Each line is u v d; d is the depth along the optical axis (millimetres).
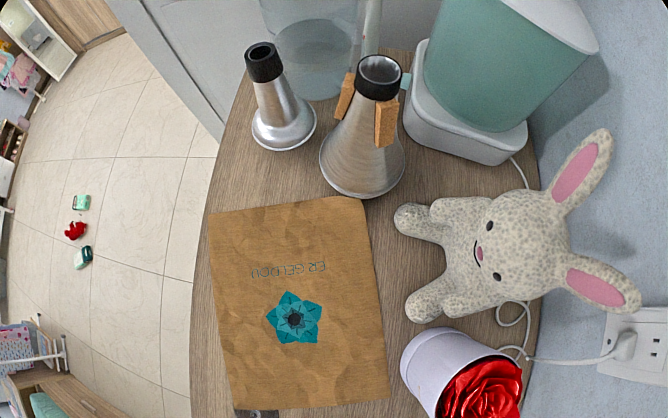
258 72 198
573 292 118
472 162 332
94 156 1194
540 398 224
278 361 278
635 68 106
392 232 312
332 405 264
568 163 118
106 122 1251
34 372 583
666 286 84
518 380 148
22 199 1159
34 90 1243
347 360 278
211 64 580
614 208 177
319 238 311
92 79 1388
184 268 1041
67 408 541
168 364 935
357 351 280
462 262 229
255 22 448
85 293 1001
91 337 942
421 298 263
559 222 135
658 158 103
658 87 80
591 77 189
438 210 249
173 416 865
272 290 297
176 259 1050
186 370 933
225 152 339
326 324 288
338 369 275
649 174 119
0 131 870
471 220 225
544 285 139
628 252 149
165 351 950
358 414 261
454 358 187
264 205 322
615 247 171
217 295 295
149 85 1296
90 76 1403
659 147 99
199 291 298
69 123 1290
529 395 249
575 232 246
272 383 271
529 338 274
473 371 156
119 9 317
